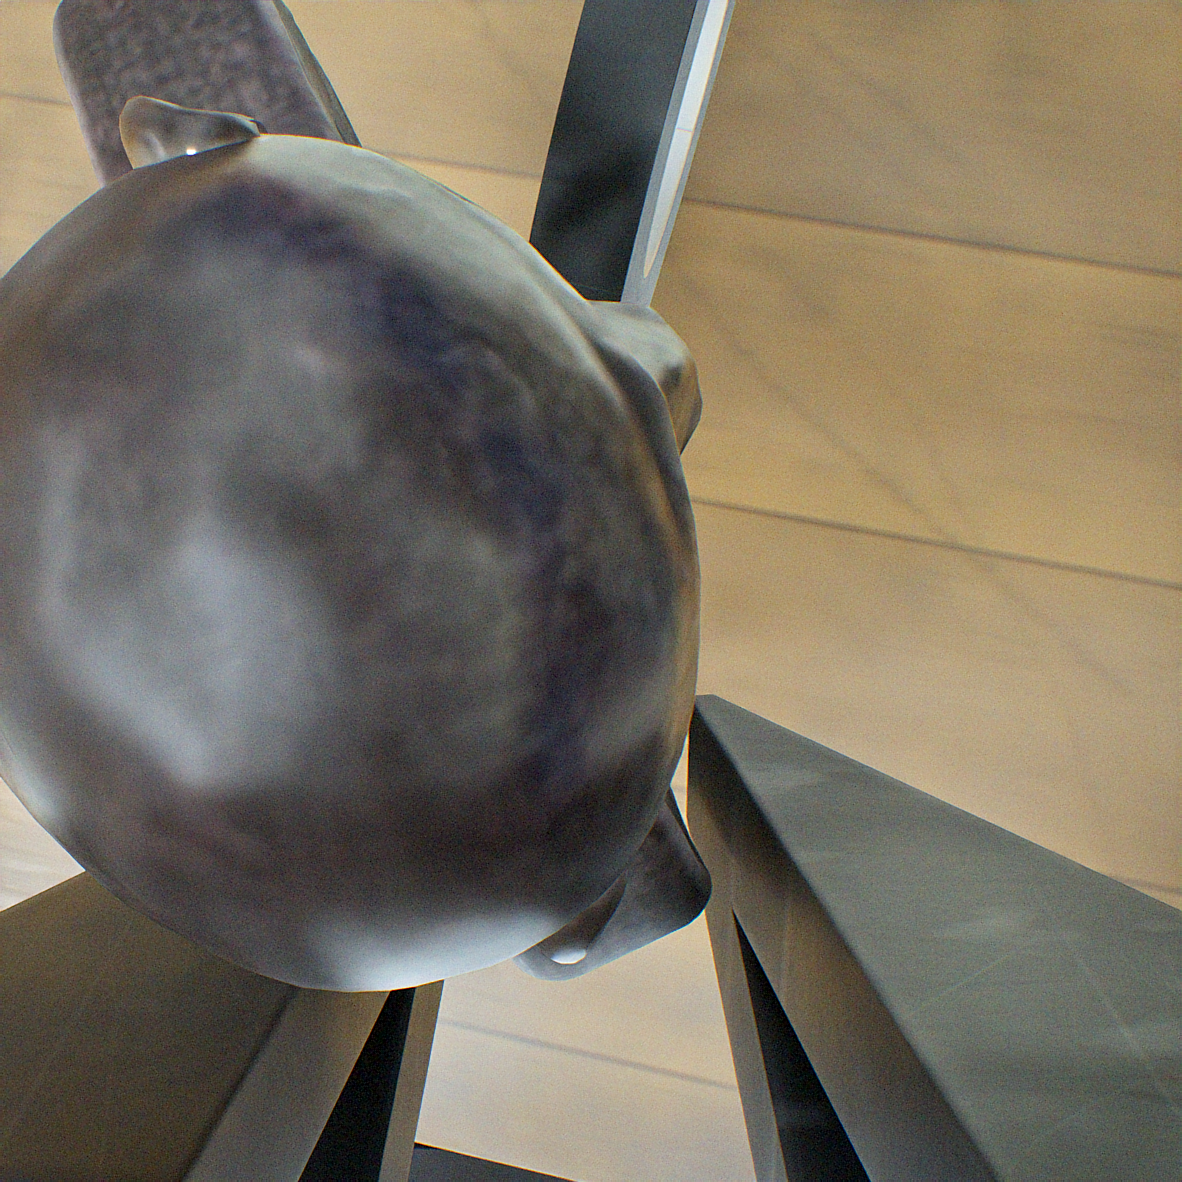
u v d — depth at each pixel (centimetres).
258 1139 8.7
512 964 33.1
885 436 31.3
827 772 12.1
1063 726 31.1
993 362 31.0
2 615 5.8
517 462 5.5
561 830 5.8
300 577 5.4
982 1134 7.6
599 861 6.1
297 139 6.3
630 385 6.3
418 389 5.5
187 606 5.4
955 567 31.3
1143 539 30.7
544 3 31.9
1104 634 30.9
